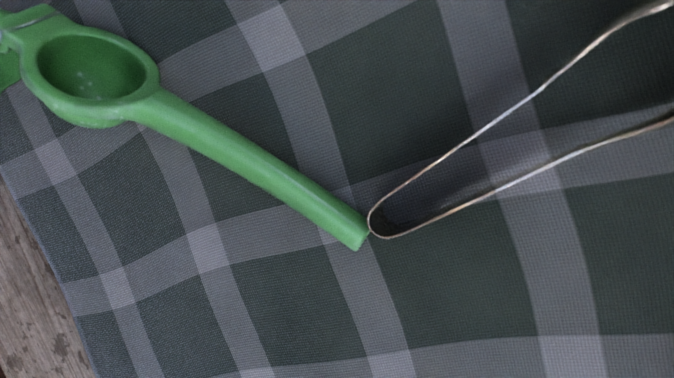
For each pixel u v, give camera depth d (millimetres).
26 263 380
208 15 256
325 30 233
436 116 224
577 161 206
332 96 241
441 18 212
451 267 241
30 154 340
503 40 204
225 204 285
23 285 389
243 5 246
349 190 251
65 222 345
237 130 268
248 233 285
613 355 221
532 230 221
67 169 330
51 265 365
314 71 241
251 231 283
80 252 348
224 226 290
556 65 199
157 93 247
